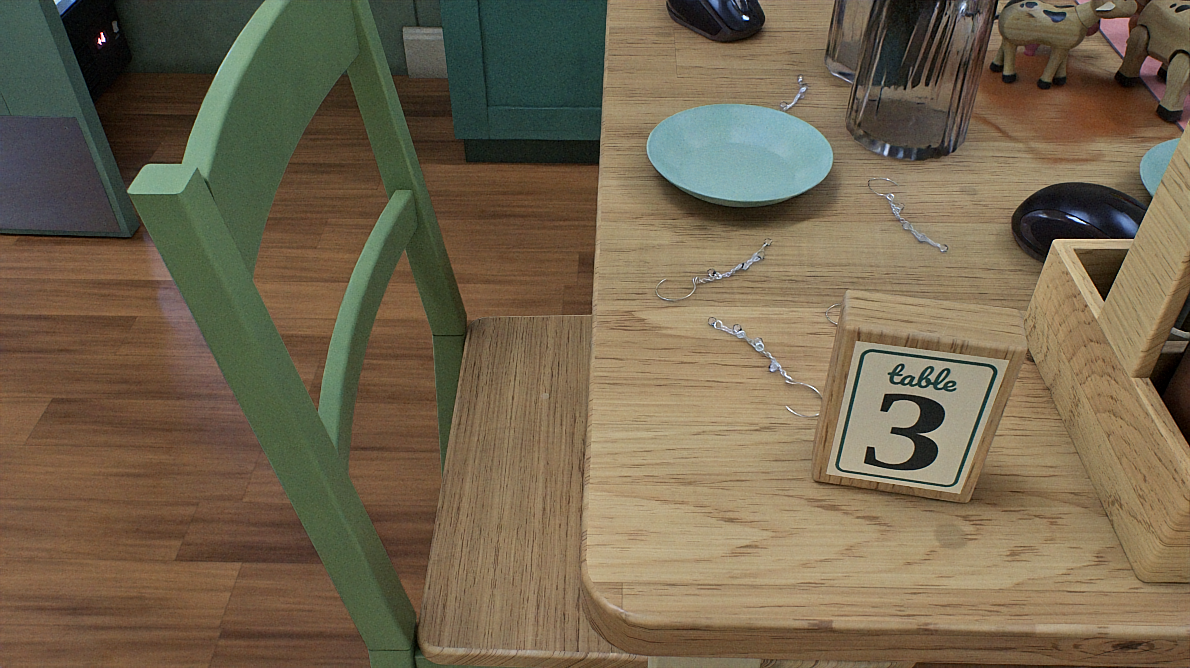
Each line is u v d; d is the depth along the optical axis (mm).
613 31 806
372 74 788
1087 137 676
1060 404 476
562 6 1791
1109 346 430
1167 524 385
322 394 669
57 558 1317
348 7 745
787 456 459
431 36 2280
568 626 726
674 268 568
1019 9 699
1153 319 395
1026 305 541
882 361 392
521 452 855
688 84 736
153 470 1432
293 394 557
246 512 1373
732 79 742
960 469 422
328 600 1266
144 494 1398
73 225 1841
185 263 483
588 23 1811
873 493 443
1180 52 672
